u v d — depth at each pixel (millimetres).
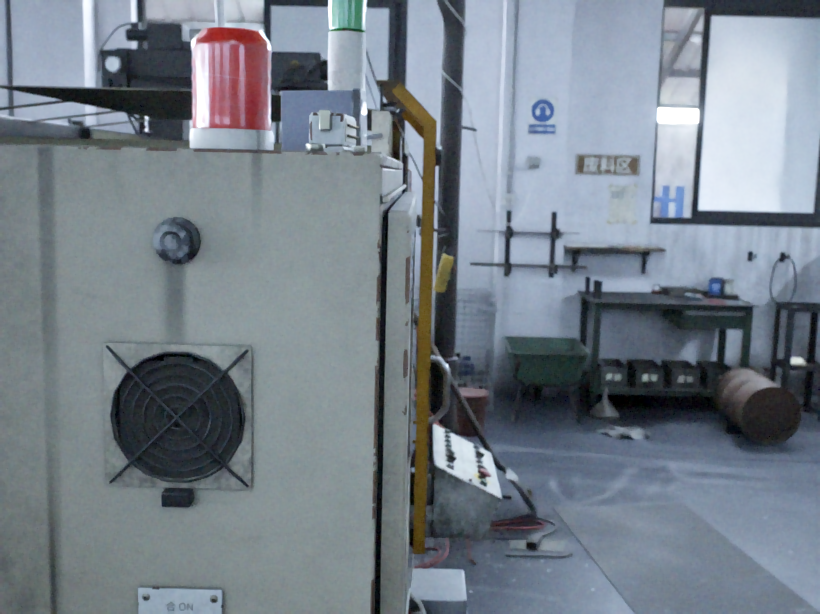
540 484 5208
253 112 1348
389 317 783
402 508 808
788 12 7243
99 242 765
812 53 7294
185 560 803
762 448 6016
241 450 785
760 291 7422
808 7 7223
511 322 7231
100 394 783
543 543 4369
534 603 3758
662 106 9383
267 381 779
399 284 779
